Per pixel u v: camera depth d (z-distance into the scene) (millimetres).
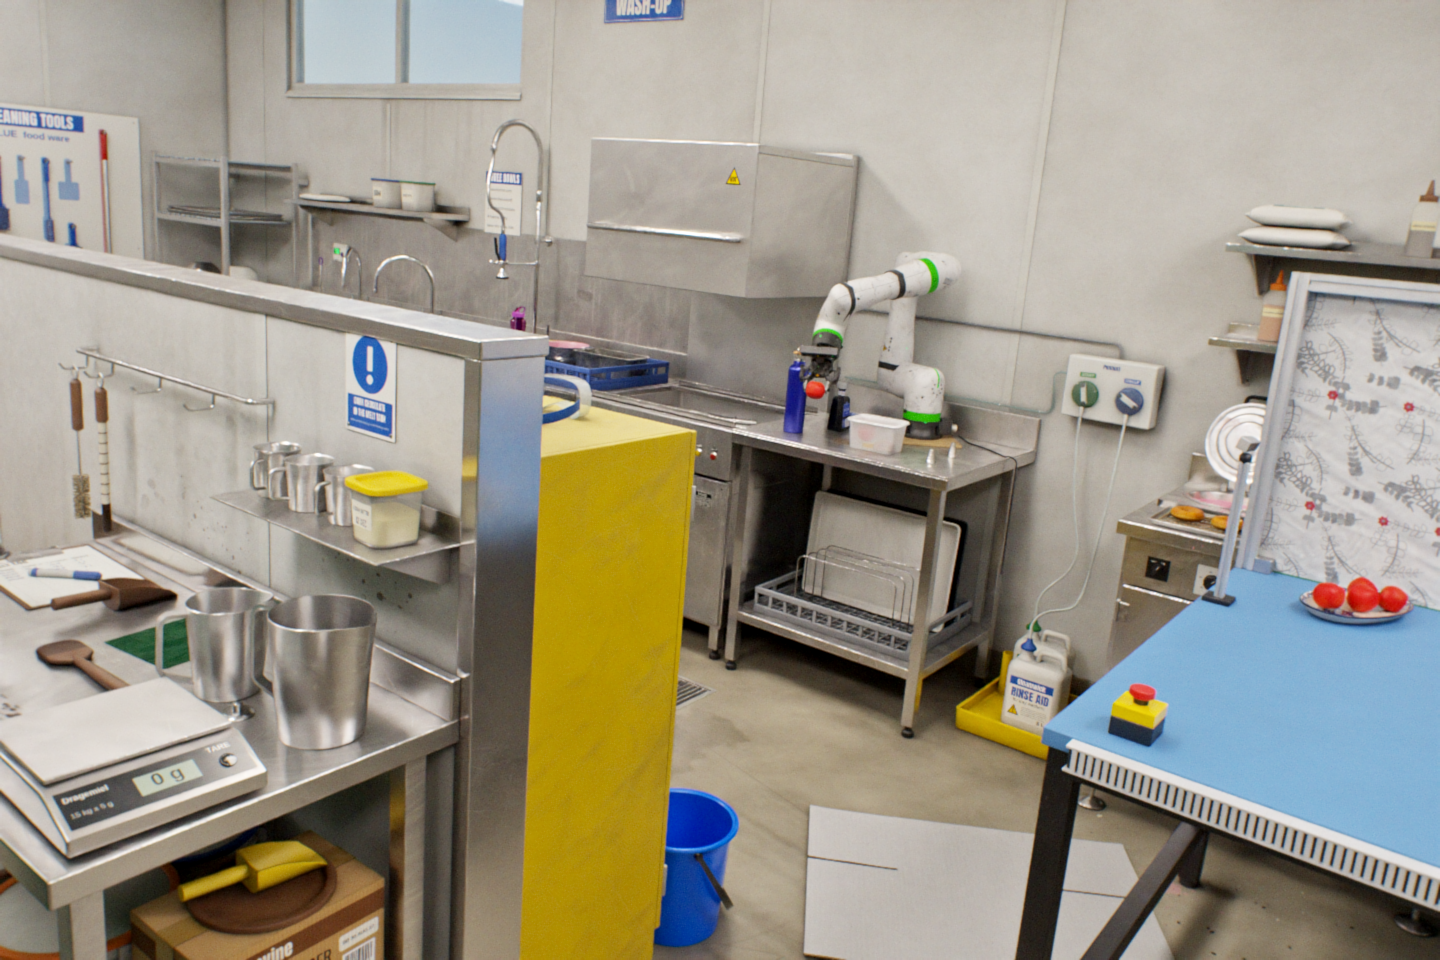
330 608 1688
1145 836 3177
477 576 1666
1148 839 3163
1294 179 3366
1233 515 2449
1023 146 3857
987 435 4060
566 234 5239
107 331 2281
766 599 4090
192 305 2061
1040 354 3920
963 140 3986
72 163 6194
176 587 2171
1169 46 3528
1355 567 2646
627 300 5058
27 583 2118
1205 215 3531
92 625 1963
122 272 2191
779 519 4270
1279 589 2622
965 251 4039
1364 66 3218
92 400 2366
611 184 4103
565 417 2065
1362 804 1618
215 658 1696
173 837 1376
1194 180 3537
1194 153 3526
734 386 4689
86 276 2305
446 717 1718
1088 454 3864
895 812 3196
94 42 6172
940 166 4053
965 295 4062
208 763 1451
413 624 1777
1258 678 2064
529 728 1923
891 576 4066
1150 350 3690
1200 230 3546
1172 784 1642
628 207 4068
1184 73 3512
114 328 2261
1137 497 3782
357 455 1808
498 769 1788
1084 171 3742
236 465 2043
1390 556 2598
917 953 2576
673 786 3239
